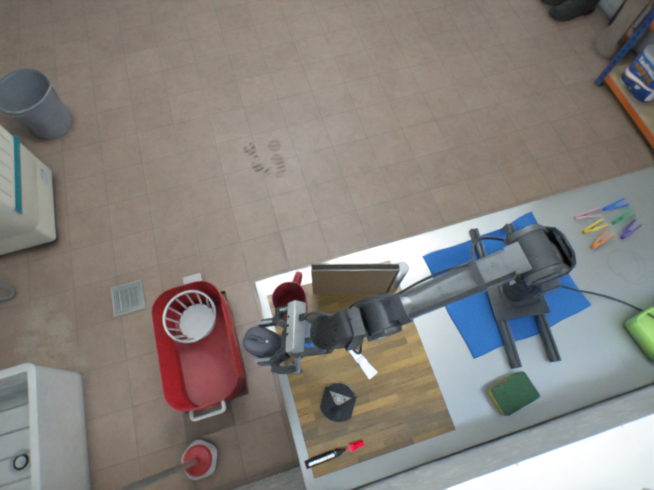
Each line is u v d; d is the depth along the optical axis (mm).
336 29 2555
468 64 2447
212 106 2338
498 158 2202
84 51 2495
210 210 2093
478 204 2101
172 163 2198
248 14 2606
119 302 1952
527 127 2277
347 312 714
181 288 1699
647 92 2142
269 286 1065
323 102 2345
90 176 2170
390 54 2478
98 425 1723
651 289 1058
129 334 1862
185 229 2054
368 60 2461
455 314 1035
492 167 2182
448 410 951
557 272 634
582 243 1106
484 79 2404
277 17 2595
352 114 2313
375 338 725
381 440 928
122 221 2072
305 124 2289
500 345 1006
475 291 676
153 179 2162
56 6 2638
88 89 2386
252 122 2295
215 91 2378
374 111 2321
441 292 694
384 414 949
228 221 2070
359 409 953
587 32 2539
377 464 912
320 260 1991
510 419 945
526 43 2507
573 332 1018
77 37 2538
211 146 2237
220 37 2534
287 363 991
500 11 2608
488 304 1044
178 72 2431
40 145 2243
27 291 1938
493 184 2144
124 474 1655
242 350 1834
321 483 899
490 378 979
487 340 1011
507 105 2333
